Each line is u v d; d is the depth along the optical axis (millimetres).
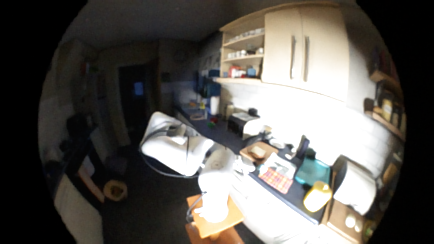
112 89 1478
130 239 460
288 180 563
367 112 257
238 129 1040
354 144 404
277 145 962
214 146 374
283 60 553
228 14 920
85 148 652
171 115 2380
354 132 403
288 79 569
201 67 2092
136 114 2741
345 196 276
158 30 1171
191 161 287
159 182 1390
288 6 322
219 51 1454
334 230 160
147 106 1786
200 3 671
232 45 968
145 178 1389
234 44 932
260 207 630
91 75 751
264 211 599
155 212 930
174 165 282
